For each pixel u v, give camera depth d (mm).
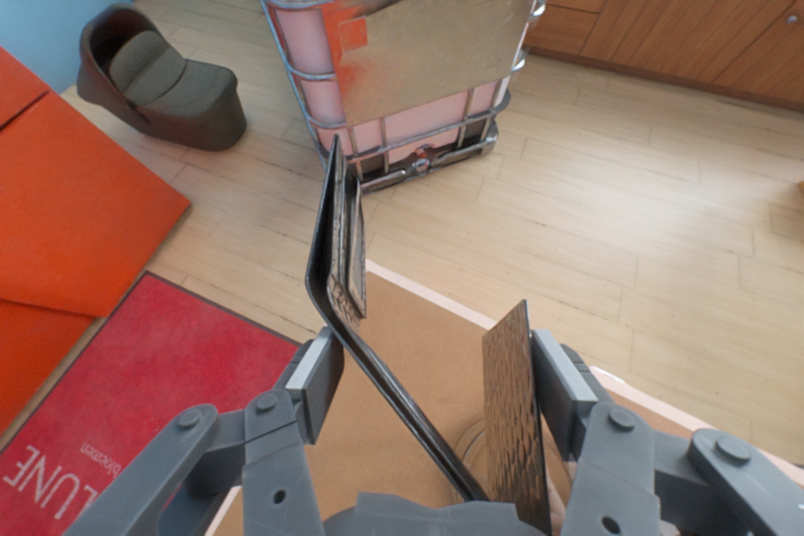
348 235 161
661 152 1738
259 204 1681
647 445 65
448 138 1552
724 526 62
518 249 1512
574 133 1822
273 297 1449
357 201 170
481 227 1572
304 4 798
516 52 1194
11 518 1117
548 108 1917
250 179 1757
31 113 982
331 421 438
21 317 1144
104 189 1245
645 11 1684
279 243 1572
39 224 1084
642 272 1439
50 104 1017
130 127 1974
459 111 1409
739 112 1848
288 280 1483
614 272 1444
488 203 1632
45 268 1138
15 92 938
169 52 1676
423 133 1442
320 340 111
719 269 1432
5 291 1051
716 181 1642
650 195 1619
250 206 1677
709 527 63
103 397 1282
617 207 1594
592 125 1844
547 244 1518
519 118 1889
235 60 2234
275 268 1513
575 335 1328
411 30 956
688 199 1600
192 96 1574
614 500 51
